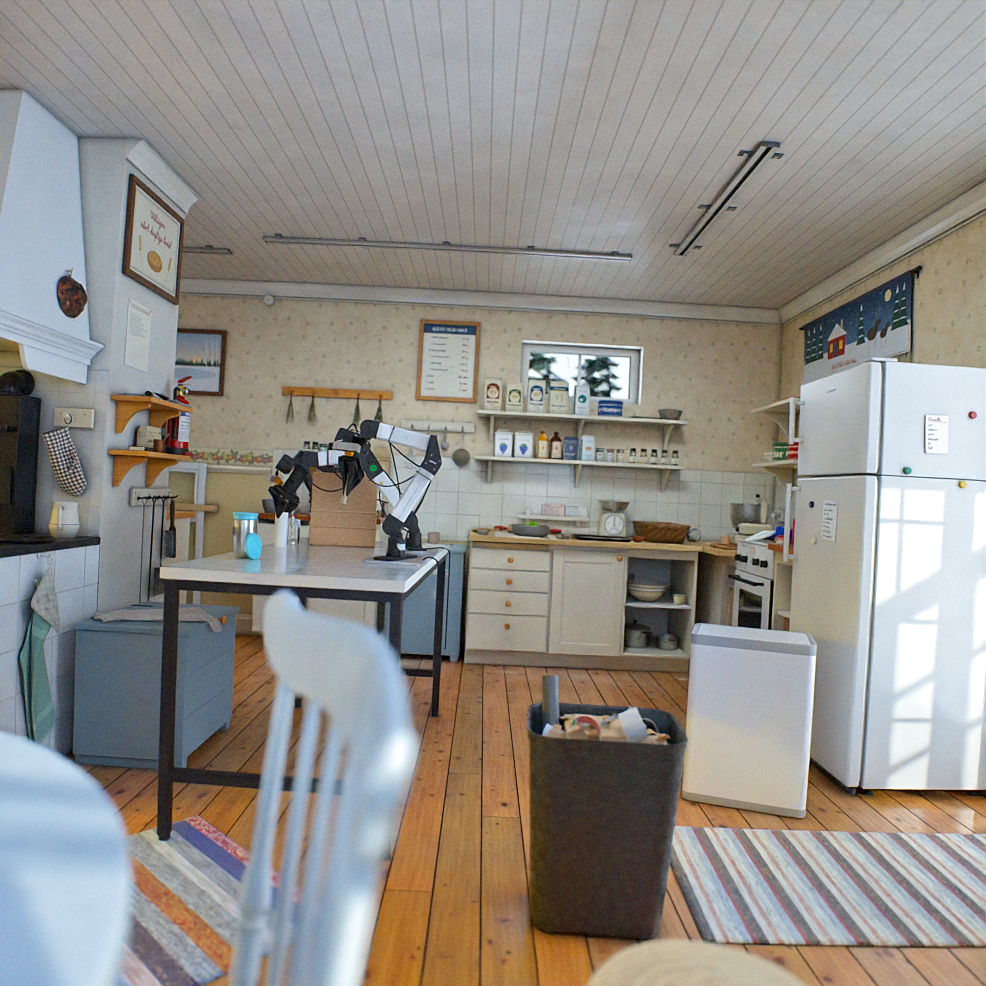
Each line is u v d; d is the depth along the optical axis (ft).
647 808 5.469
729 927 5.711
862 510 8.502
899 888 6.359
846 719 8.573
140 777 8.072
